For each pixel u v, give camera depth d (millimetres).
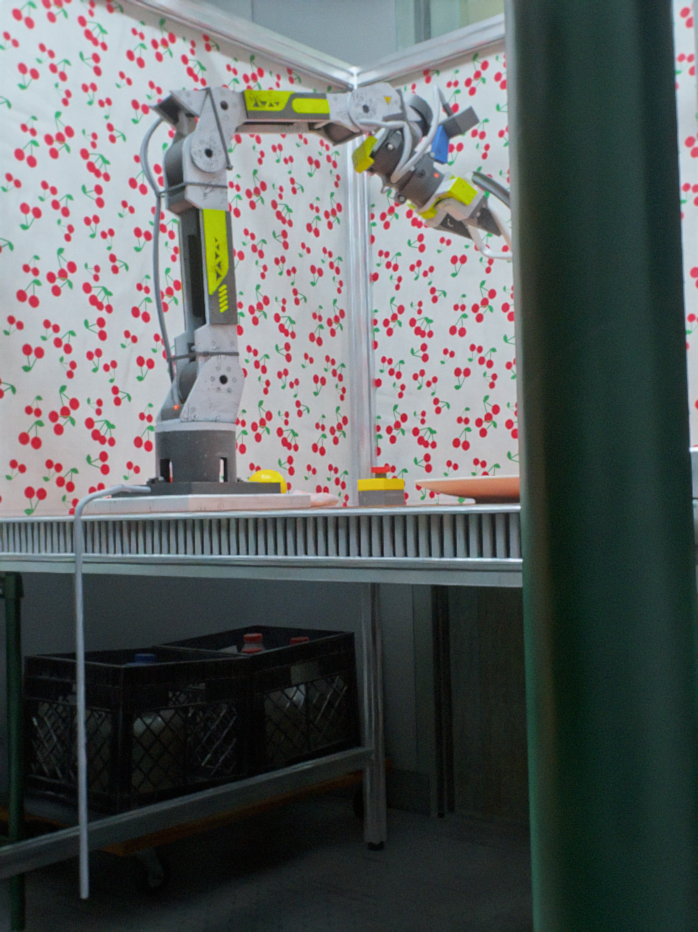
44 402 1805
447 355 2266
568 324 156
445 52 2229
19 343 1775
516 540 855
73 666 2190
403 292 2342
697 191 1926
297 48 2248
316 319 2314
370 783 2339
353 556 961
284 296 2244
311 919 1947
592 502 154
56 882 2179
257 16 2982
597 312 154
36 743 2298
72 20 1881
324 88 2366
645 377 154
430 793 2574
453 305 2258
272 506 1257
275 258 2229
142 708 2120
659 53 158
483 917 1934
